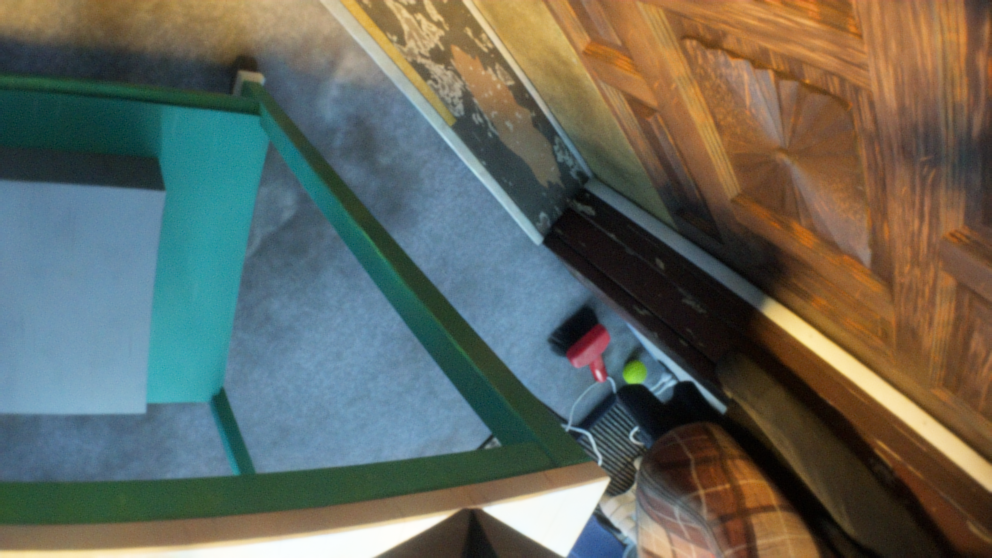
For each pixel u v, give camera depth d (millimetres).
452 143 1213
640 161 1108
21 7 702
